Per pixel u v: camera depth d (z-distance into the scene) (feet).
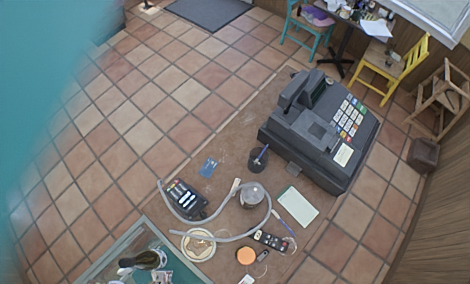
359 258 4.759
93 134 6.886
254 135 3.397
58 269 4.610
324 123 2.711
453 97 5.367
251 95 7.529
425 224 4.323
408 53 6.109
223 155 3.246
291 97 2.312
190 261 2.534
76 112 7.374
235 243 2.619
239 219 2.778
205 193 2.967
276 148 3.085
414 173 5.829
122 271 2.326
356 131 2.827
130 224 5.446
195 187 3.012
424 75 6.522
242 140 3.360
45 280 4.368
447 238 3.185
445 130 5.573
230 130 3.450
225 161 3.198
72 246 5.014
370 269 4.558
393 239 4.888
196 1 10.627
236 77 7.933
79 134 6.905
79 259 4.840
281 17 9.813
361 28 5.658
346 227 5.236
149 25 9.765
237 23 9.561
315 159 2.731
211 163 3.185
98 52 8.997
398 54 6.510
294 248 2.549
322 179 2.751
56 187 5.909
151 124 7.037
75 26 0.168
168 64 8.369
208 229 2.718
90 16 0.189
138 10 10.548
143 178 6.130
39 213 5.428
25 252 4.718
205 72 8.085
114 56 8.780
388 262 4.581
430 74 6.297
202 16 9.885
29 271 4.425
